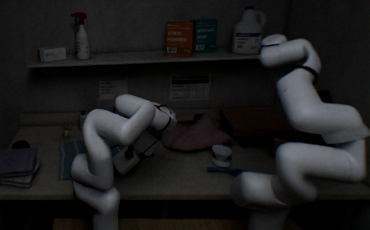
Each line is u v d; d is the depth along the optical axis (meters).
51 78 1.789
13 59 1.768
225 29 1.626
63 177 1.303
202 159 1.386
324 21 1.327
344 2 1.216
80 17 1.522
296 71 0.711
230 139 1.433
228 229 1.010
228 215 1.541
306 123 0.620
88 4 1.636
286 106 0.674
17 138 1.713
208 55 1.477
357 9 1.157
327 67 1.320
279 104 1.685
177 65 1.709
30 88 1.819
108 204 0.824
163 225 1.044
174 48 1.499
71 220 1.093
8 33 1.720
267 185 0.737
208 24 1.513
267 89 1.715
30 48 1.739
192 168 1.320
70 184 1.258
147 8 1.620
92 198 0.853
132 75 1.747
